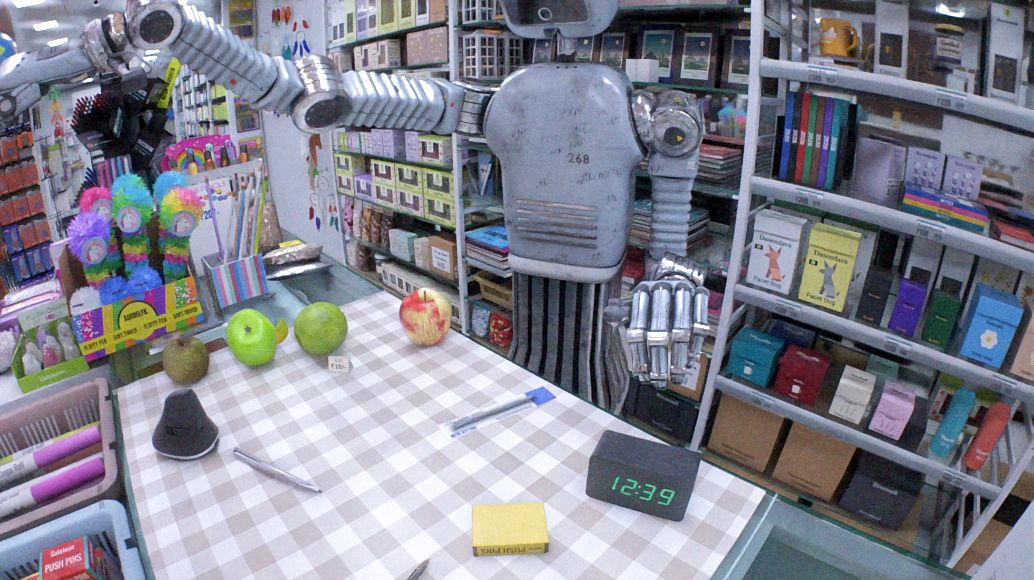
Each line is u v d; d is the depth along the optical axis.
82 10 2.259
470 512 0.427
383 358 0.680
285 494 0.432
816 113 0.906
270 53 3.327
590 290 0.888
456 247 2.044
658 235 0.874
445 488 0.456
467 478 0.470
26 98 0.304
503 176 0.877
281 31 3.067
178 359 0.566
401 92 0.730
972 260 0.816
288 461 0.478
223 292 0.823
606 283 0.892
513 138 0.814
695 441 1.377
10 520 0.320
